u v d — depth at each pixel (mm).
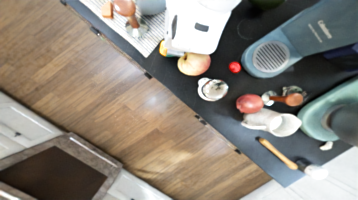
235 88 366
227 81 359
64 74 1146
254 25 332
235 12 321
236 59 348
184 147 1409
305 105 386
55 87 1165
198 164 1473
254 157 424
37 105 1187
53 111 1210
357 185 1100
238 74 357
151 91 1243
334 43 260
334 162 1336
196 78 350
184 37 146
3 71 1102
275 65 334
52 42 1083
